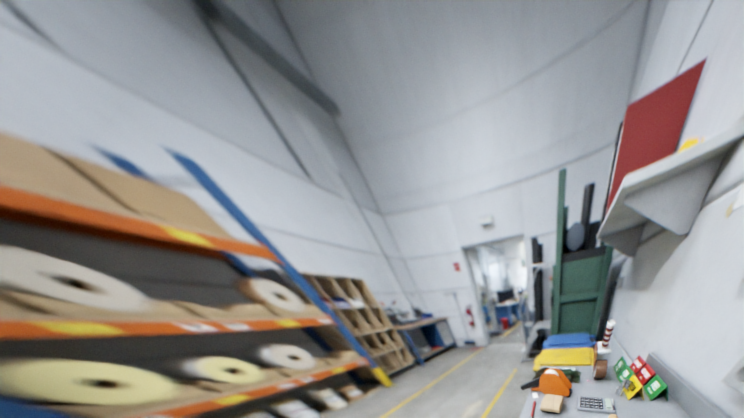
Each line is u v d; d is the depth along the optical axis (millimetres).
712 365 541
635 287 1251
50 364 1636
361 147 3509
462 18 2686
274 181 2816
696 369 598
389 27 2869
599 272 1710
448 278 4356
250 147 2706
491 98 2871
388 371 3732
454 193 3463
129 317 1767
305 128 3133
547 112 2806
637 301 1180
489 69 2776
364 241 3654
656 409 627
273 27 3038
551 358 1293
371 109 3249
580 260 1687
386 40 2918
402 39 2875
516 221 3453
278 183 2841
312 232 3058
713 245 617
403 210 3815
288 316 2347
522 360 3765
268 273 2489
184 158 1960
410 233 4009
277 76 2988
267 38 2976
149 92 2317
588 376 899
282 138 2925
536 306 3547
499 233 3613
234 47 2751
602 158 2887
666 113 958
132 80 2274
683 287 724
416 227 3917
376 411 2672
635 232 1287
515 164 3095
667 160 631
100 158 2117
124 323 1733
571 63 2623
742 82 679
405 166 3460
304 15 3052
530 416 669
